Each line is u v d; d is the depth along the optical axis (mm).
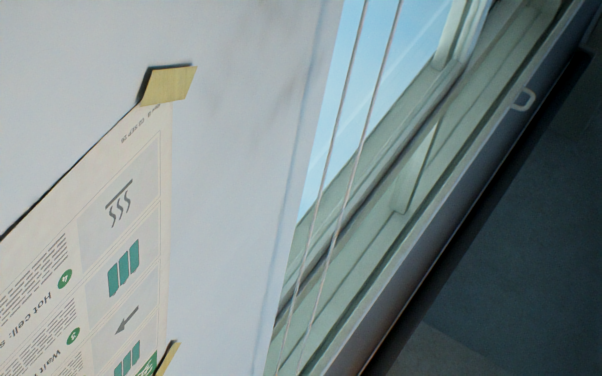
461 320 2648
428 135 1745
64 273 446
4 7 304
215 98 500
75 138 390
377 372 1857
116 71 390
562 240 2818
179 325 661
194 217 570
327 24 598
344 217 1383
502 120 1670
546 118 2269
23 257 401
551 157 3010
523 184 2943
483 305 2679
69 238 431
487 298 2693
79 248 446
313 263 1355
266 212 704
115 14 366
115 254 486
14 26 314
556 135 3066
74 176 404
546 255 2785
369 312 1440
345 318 1836
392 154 1456
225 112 523
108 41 372
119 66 390
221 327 768
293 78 595
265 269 795
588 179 2959
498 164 2176
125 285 521
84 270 464
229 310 761
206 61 465
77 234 436
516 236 2824
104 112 400
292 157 688
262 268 784
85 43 358
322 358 1274
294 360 1741
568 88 2333
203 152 526
